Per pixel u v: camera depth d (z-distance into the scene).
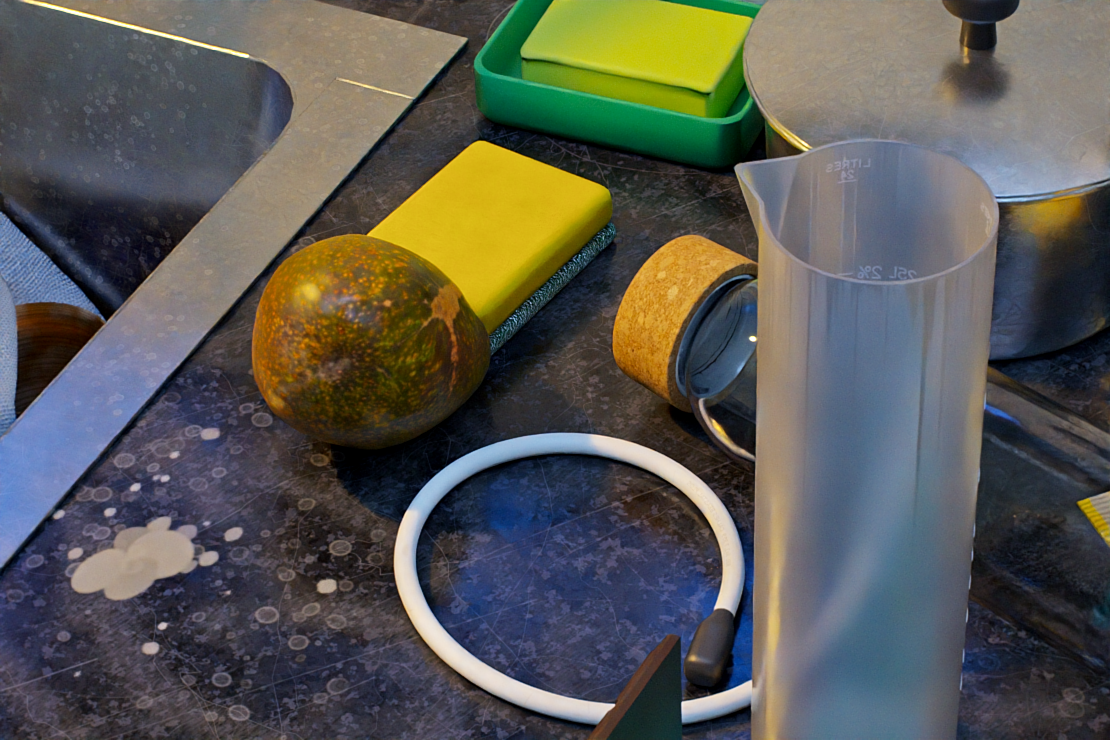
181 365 1.088
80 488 1.040
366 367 0.994
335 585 1.000
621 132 1.171
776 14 1.095
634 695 0.721
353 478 1.040
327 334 0.991
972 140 1.027
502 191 1.121
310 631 0.983
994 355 1.068
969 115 1.036
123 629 0.987
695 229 1.142
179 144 1.281
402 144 1.190
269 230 1.145
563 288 1.117
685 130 1.158
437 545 1.013
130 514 1.029
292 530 1.021
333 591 0.998
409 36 1.243
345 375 0.995
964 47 1.065
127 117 1.287
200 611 0.992
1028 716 0.944
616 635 0.978
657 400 1.067
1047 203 1.021
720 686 0.959
